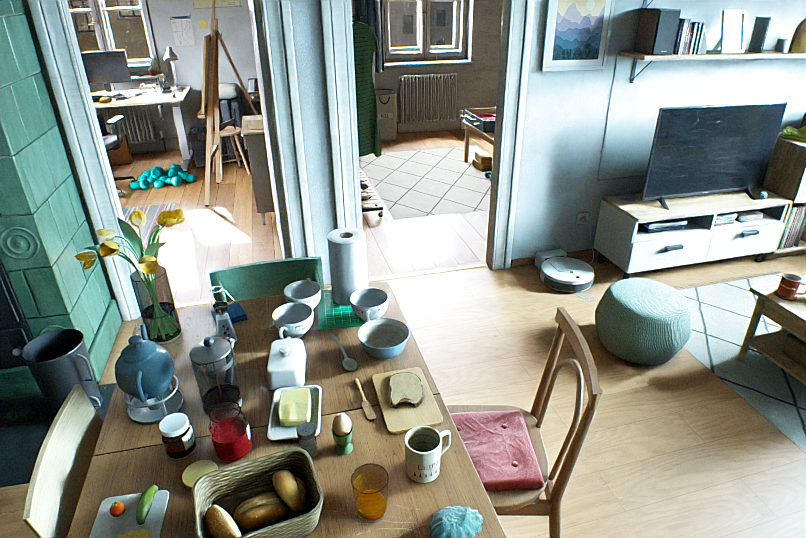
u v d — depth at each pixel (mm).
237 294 1841
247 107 6184
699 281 3395
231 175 5334
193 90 5946
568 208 3494
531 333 2903
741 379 2537
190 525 1043
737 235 3389
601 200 3452
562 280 3238
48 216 2251
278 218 3460
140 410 1326
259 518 1015
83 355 2251
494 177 3288
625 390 2488
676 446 2179
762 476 2032
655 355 2557
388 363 1499
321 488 1125
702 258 3401
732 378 2545
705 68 3271
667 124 3053
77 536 1016
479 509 1077
